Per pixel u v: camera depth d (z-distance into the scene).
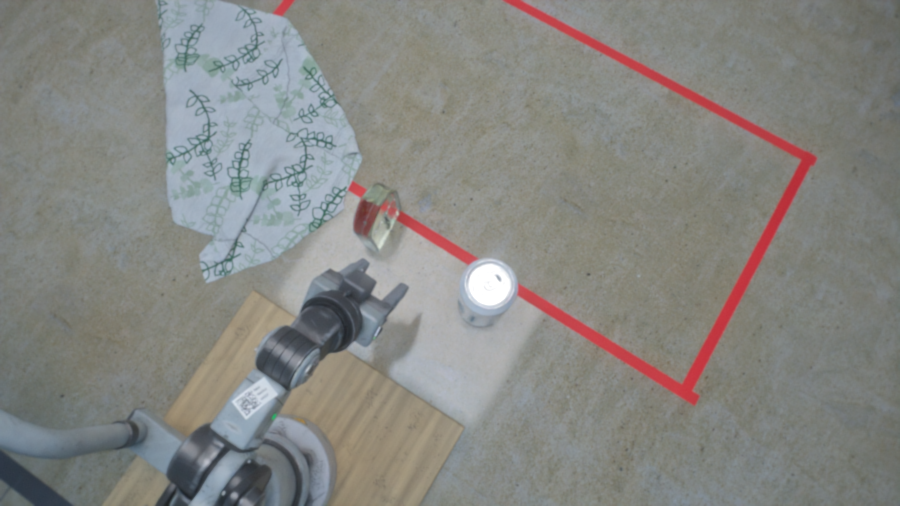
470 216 0.802
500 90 0.847
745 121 0.832
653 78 0.849
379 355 0.758
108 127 0.838
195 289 0.781
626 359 0.754
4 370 0.757
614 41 0.865
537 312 0.770
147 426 0.641
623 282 0.778
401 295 0.588
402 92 0.847
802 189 0.808
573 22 0.873
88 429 0.545
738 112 0.836
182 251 0.793
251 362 0.744
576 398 0.743
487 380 0.750
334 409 0.729
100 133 0.836
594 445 0.730
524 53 0.861
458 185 0.813
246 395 0.427
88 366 0.757
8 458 0.733
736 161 0.818
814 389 0.743
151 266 0.789
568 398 0.743
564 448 0.729
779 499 0.713
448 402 0.743
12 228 0.803
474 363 0.755
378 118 0.838
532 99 0.843
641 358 0.755
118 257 0.792
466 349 0.759
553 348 0.758
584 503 0.714
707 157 0.820
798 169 0.814
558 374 0.751
